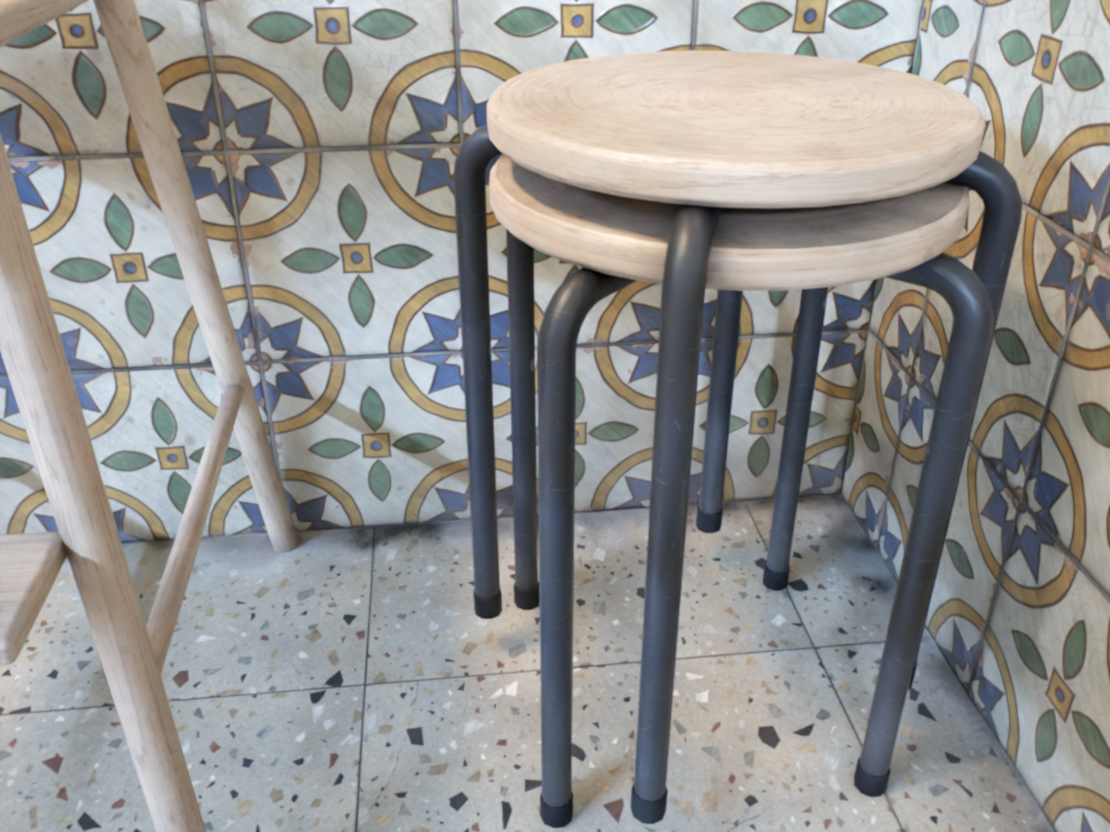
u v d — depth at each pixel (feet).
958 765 2.629
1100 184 2.142
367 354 3.200
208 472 2.584
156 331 3.082
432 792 2.558
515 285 2.618
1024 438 2.484
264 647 3.012
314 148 2.865
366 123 2.847
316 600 3.194
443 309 3.153
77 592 3.230
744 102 2.017
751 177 1.654
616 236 1.787
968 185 2.017
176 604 2.164
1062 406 2.321
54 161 2.803
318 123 2.832
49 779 2.596
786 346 3.356
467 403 2.562
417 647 3.010
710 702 2.819
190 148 2.827
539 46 2.797
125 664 1.866
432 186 2.957
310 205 2.944
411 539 3.466
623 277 1.901
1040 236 2.368
